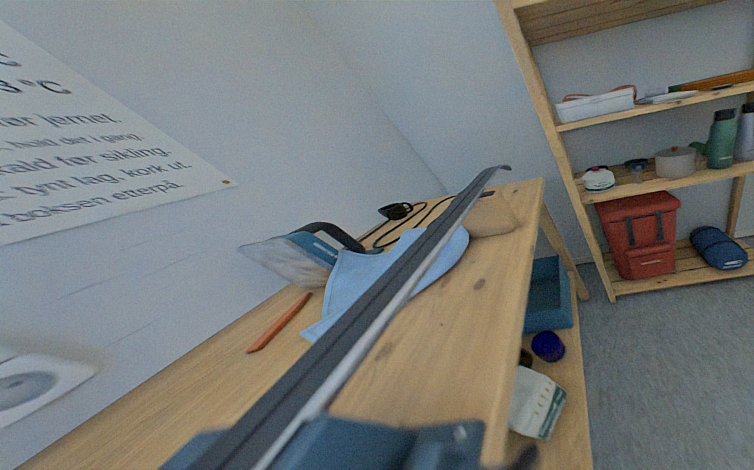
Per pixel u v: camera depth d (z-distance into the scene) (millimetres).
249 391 264
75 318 286
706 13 763
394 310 209
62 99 317
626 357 939
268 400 145
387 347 282
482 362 240
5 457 236
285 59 611
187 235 382
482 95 877
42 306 271
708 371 839
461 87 856
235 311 404
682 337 966
